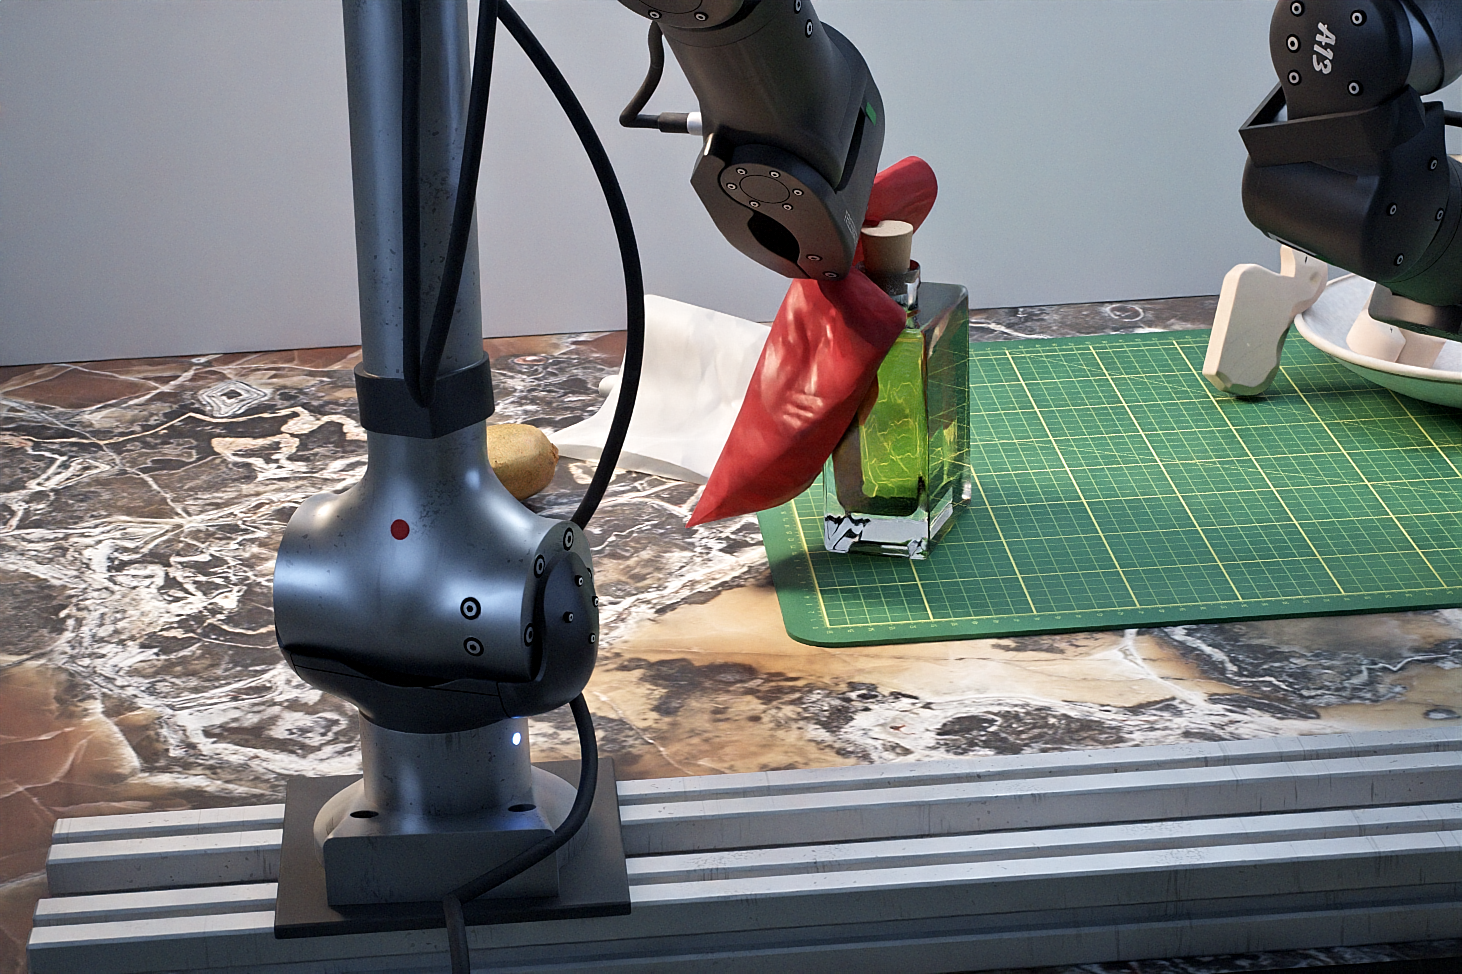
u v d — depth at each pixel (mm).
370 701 1325
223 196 2096
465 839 1309
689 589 1734
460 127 1267
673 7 1489
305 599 1319
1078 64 2110
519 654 1291
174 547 1817
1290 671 1610
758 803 1402
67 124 2074
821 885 1331
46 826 1502
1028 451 1900
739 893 1328
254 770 1549
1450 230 1543
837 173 1599
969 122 2117
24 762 1566
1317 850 1344
